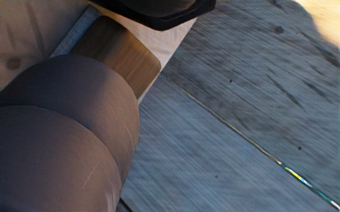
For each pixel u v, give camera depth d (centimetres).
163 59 25.2
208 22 34.6
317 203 26.1
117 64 16.7
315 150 27.0
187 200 31.5
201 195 30.9
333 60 27.8
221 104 31.9
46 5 16.2
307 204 26.4
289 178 27.5
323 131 27.0
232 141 30.6
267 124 29.4
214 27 34.2
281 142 28.5
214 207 30.1
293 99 28.7
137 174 34.8
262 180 28.5
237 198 29.2
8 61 16.5
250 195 28.7
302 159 27.3
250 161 29.4
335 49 27.9
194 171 31.8
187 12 15.7
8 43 15.9
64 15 17.2
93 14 17.4
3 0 14.7
